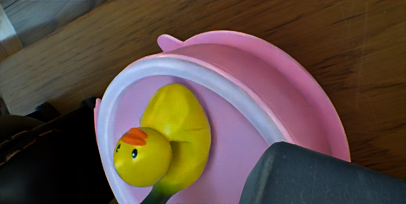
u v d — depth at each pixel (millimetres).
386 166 312
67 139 417
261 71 303
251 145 300
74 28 411
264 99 288
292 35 314
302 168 95
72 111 414
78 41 414
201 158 299
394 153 306
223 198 327
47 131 394
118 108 347
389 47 285
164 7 357
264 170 96
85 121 426
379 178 96
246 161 306
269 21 318
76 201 392
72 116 411
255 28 325
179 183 304
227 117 302
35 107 474
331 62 307
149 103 301
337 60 304
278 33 318
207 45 322
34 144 383
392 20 279
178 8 351
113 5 381
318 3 298
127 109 344
